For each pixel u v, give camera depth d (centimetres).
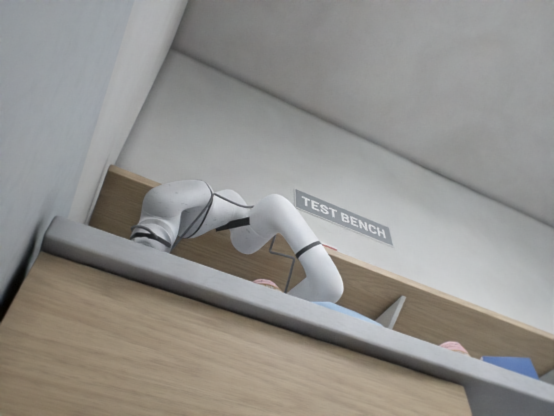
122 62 68.4
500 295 210.5
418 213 228.0
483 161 266.6
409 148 261.9
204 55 229.8
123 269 54.5
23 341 44.5
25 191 39.1
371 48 226.0
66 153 51.7
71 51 35.5
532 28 218.4
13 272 48.7
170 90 201.1
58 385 43.3
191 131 187.4
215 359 52.7
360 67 232.2
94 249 52.9
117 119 97.7
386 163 249.9
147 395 46.4
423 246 208.9
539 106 243.9
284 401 53.1
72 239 52.4
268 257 130.8
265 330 58.7
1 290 46.1
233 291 58.0
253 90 236.8
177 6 148.9
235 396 50.7
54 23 28.5
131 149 163.3
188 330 53.6
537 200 284.0
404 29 219.9
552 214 290.9
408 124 252.2
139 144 167.2
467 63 229.8
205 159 179.0
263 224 103.9
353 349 64.0
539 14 214.4
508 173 271.6
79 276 52.0
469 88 238.2
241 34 222.8
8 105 26.2
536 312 214.9
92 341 47.6
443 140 258.2
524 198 283.2
